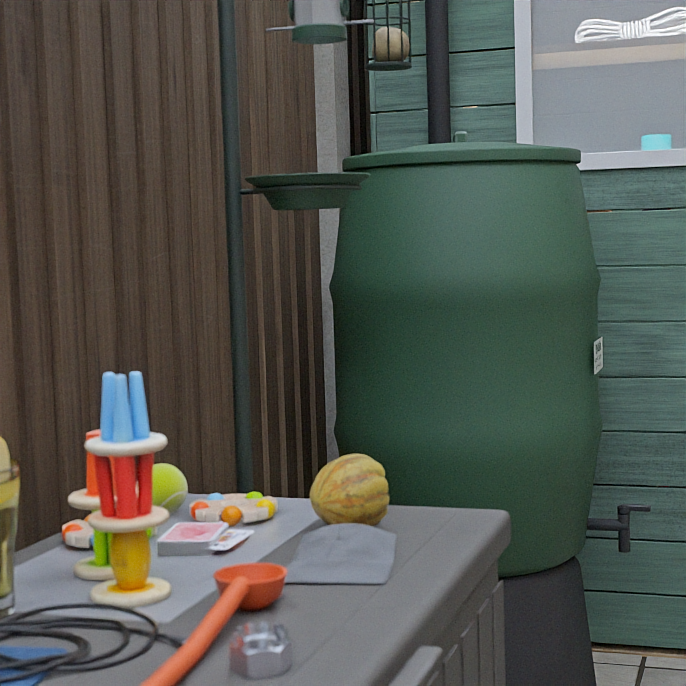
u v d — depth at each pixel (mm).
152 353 1994
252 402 2388
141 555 1237
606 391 2683
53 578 1332
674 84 4245
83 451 1799
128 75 1931
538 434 2212
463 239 2175
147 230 1976
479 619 1461
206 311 2187
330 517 1474
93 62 1824
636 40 2610
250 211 2396
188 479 2114
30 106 1670
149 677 1027
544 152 2217
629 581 2706
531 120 2671
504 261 2176
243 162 2350
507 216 2182
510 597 2272
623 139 4315
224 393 2269
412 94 2756
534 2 4367
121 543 1233
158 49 2034
